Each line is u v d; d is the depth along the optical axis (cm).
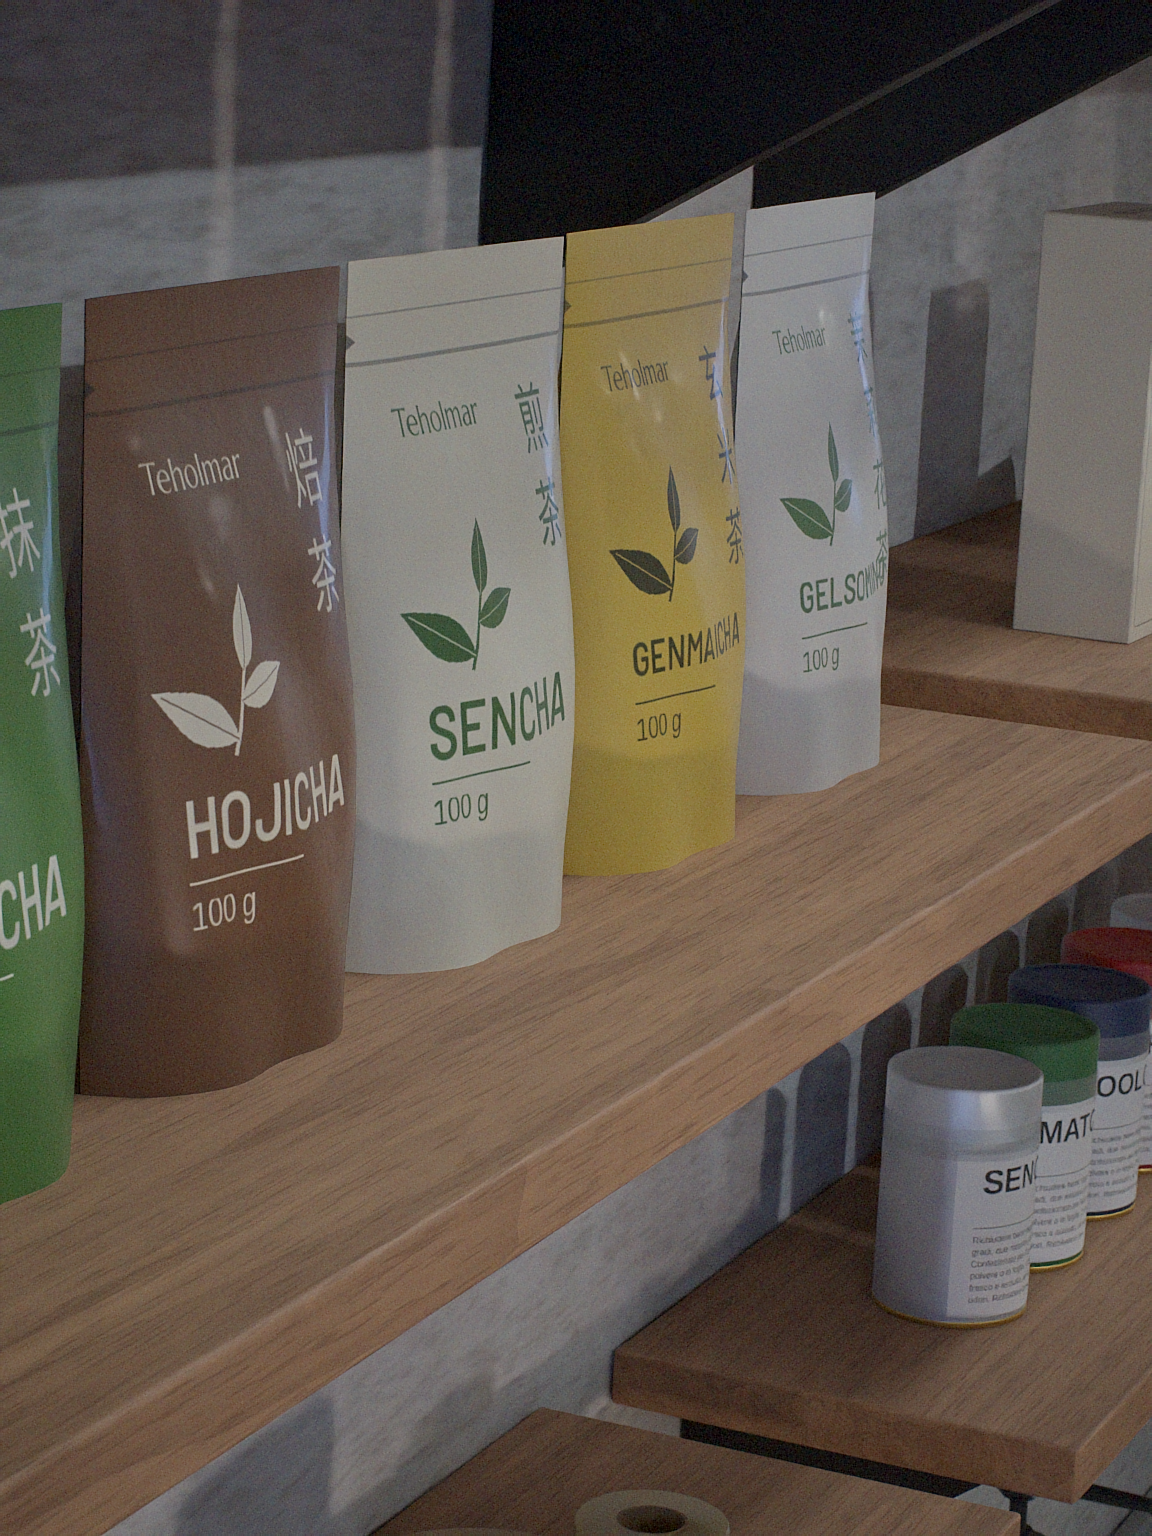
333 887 98.0
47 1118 86.2
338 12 125.3
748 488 125.6
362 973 104.8
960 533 183.9
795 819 124.9
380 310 102.2
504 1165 89.7
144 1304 79.8
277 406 96.7
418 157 131.7
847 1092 184.4
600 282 114.4
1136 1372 161.6
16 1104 85.1
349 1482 140.4
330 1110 93.0
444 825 104.6
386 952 104.7
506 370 108.1
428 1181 88.3
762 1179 175.4
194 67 117.6
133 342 90.8
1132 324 155.5
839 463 128.9
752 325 124.8
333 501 99.2
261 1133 91.1
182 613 91.9
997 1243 165.2
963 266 184.0
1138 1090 180.1
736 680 121.8
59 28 110.6
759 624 126.6
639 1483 147.8
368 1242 84.1
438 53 132.1
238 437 94.8
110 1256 82.5
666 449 116.9
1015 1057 168.5
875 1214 179.5
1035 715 148.9
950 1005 197.1
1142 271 155.0
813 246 129.4
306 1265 82.6
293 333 97.7
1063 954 187.7
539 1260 153.5
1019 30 153.0
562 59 134.1
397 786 103.6
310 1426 136.9
